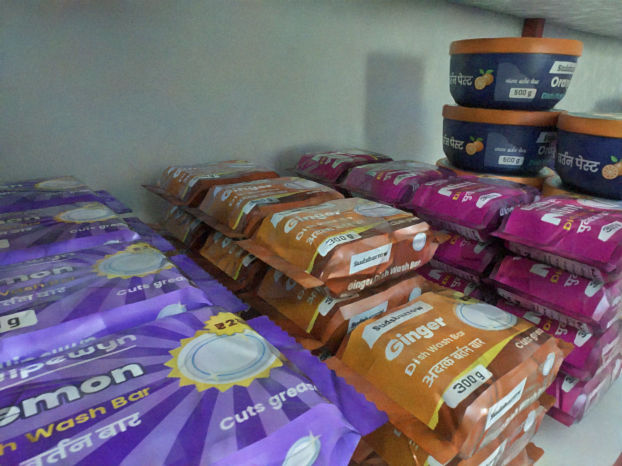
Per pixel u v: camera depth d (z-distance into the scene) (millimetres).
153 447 89
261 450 94
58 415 96
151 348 121
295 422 100
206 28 410
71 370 110
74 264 170
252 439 94
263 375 112
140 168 408
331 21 499
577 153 352
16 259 186
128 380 108
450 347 184
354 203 267
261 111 474
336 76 527
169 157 423
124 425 94
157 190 338
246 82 453
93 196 274
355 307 220
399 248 228
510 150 406
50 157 359
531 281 270
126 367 113
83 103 363
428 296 229
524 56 378
